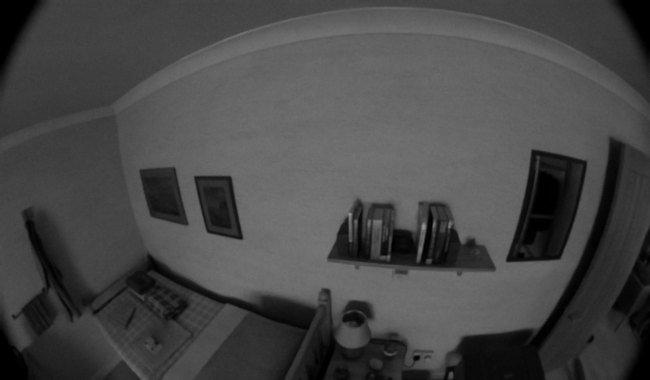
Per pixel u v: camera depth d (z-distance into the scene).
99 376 0.798
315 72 0.850
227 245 1.345
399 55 0.736
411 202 0.931
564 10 0.199
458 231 0.909
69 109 0.731
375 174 0.935
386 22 0.673
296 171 1.030
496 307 0.973
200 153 1.160
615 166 0.463
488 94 0.680
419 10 0.579
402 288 1.093
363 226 1.032
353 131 0.898
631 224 0.366
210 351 1.030
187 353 0.972
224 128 1.060
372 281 1.126
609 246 0.474
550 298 0.838
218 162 1.142
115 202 1.469
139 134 1.298
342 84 0.841
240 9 0.554
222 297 1.607
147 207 1.549
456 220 0.896
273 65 0.882
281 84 0.905
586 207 0.624
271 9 0.601
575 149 0.582
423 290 1.063
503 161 0.748
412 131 0.831
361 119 0.872
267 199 1.128
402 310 1.145
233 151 1.090
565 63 0.455
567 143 0.595
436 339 1.166
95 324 1.029
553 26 0.320
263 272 1.330
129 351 0.851
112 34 0.352
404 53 0.728
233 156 1.100
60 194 0.860
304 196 1.063
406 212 0.952
